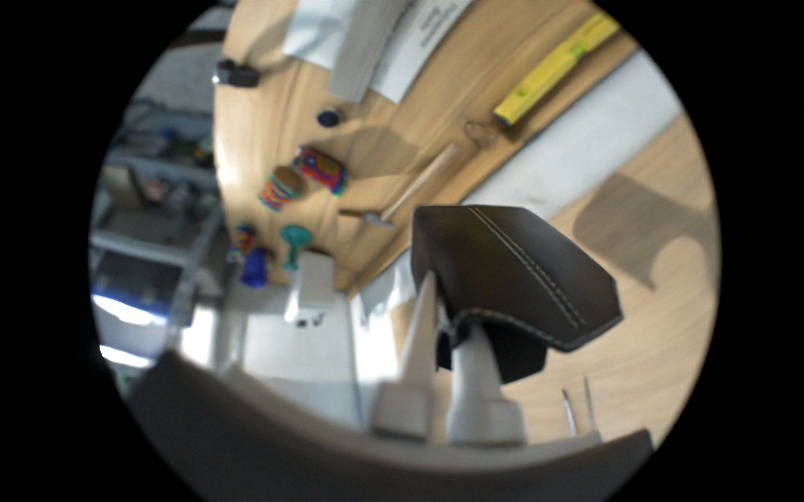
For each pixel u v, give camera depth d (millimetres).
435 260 79
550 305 52
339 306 903
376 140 297
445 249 79
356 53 152
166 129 352
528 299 55
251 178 286
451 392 317
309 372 637
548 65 157
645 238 112
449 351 103
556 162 234
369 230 538
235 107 163
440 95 237
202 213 444
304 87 184
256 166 269
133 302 155
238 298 594
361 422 631
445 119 278
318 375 653
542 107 226
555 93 199
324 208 419
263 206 358
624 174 133
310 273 506
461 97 242
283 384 544
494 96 239
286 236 455
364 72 179
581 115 184
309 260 524
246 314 589
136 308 159
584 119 181
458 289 60
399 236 576
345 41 134
